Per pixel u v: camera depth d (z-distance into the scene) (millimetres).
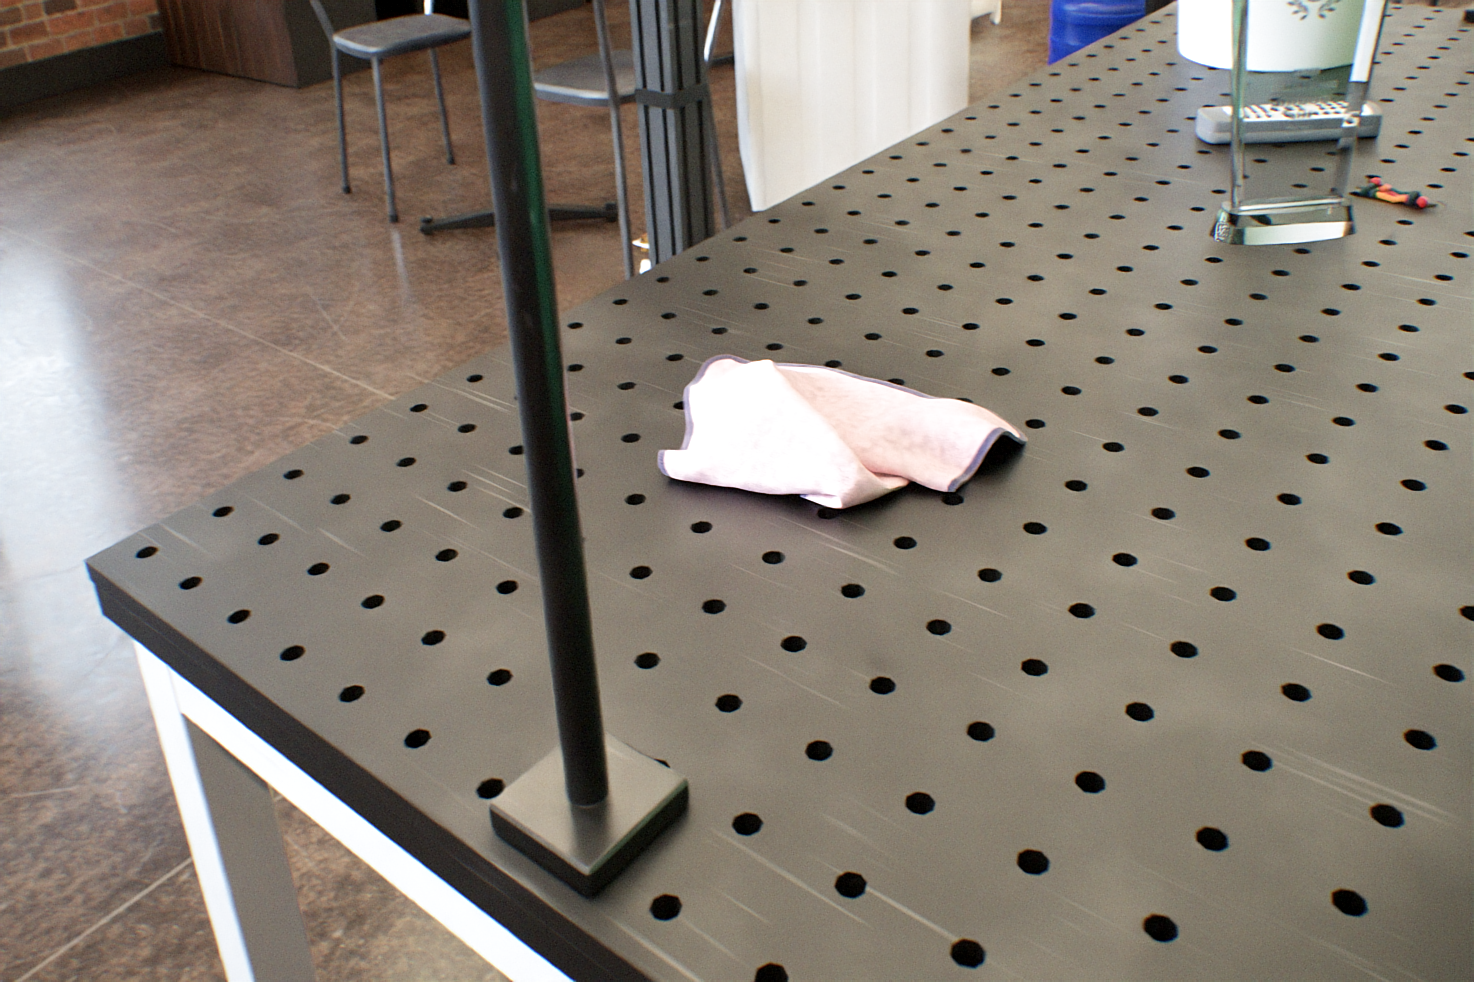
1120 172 1169
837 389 829
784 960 453
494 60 394
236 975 834
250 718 631
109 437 2780
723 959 455
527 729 570
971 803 511
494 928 548
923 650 597
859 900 473
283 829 1715
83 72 6016
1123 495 698
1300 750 522
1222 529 663
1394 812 492
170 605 676
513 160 406
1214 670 568
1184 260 978
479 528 719
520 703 586
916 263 1013
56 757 1875
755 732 557
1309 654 573
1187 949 443
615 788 515
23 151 5062
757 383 783
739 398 799
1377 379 791
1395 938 440
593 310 980
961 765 530
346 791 580
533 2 6521
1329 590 612
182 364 3094
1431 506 666
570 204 3765
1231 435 753
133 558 719
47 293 3606
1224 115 1219
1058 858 483
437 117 4988
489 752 559
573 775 503
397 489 764
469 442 809
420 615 651
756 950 458
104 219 4176
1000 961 445
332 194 4211
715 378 856
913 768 531
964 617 616
